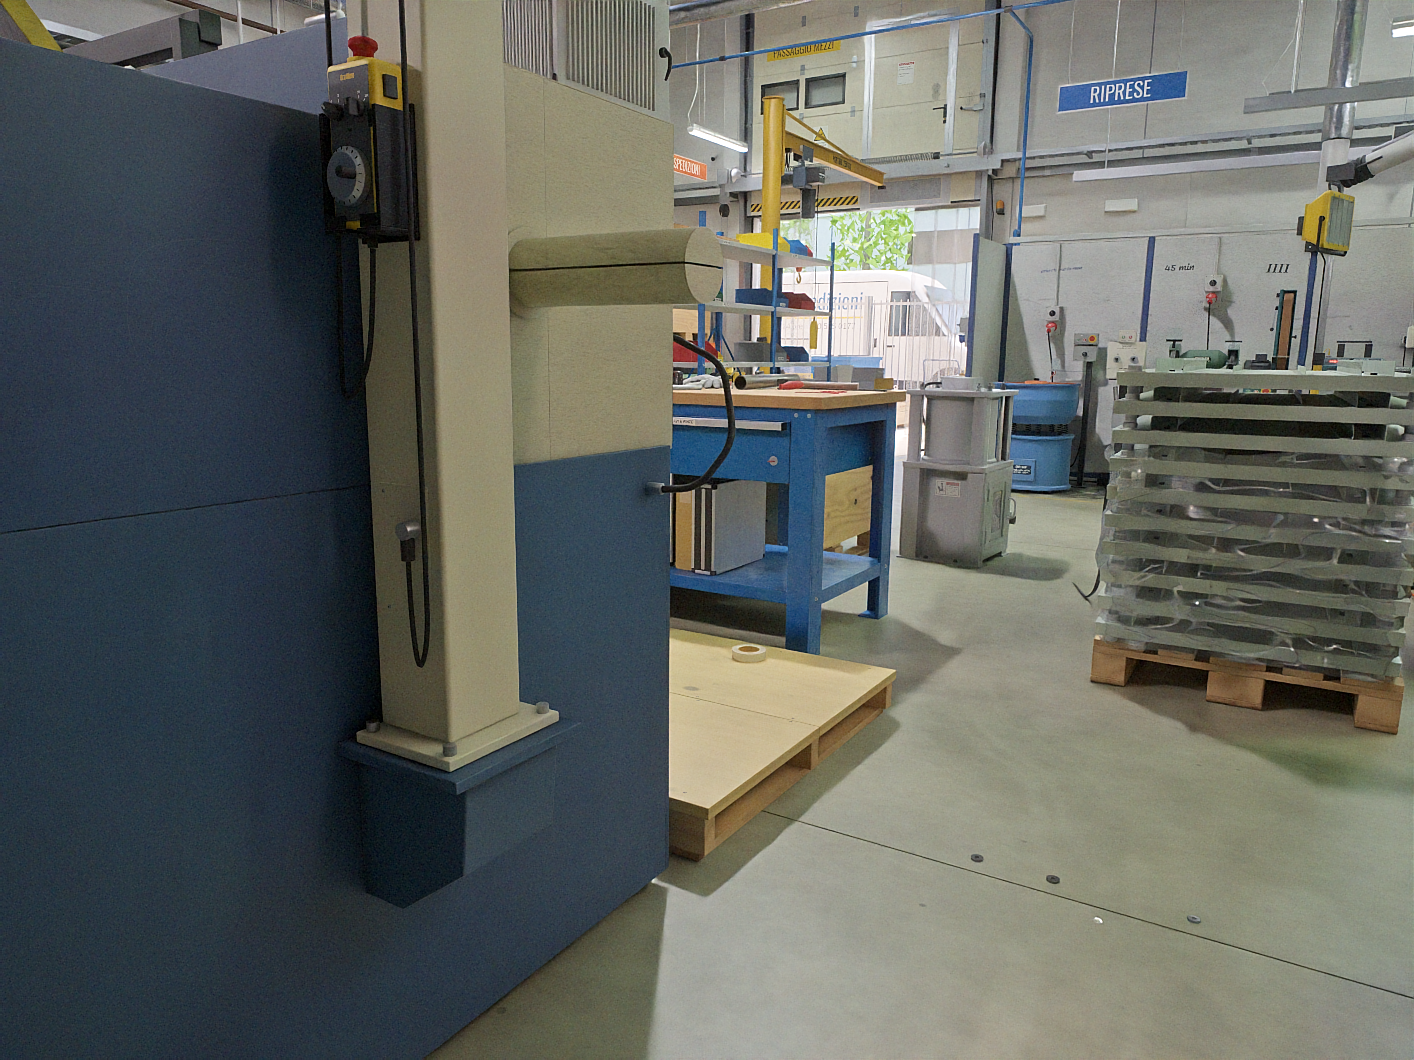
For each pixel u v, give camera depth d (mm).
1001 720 2745
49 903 922
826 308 17612
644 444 1689
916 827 2118
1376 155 6331
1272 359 6490
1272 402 2870
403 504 1127
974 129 11008
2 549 858
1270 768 2443
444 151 1049
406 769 1121
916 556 4902
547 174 1413
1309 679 2753
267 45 1212
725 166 12737
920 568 4691
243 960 1107
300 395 1095
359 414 1165
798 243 7605
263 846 1114
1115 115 10366
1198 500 2814
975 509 4683
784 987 1579
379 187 1001
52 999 934
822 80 12017
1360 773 2419
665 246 1217
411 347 1086
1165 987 1589
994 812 2192
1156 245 7211
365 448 1178
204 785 1045
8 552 863
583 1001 1540
